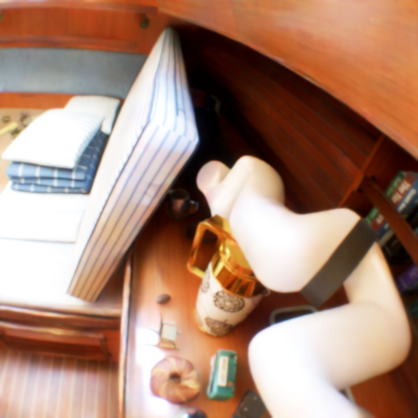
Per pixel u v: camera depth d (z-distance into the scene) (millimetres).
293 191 1100
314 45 311
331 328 221
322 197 948
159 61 795
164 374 488
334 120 905
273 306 707
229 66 1628
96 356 1125
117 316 915
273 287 271
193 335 601
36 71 1840
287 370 186
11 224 971
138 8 1087
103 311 886
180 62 932
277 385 183
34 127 1191
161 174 523
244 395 502
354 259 248
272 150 1231
